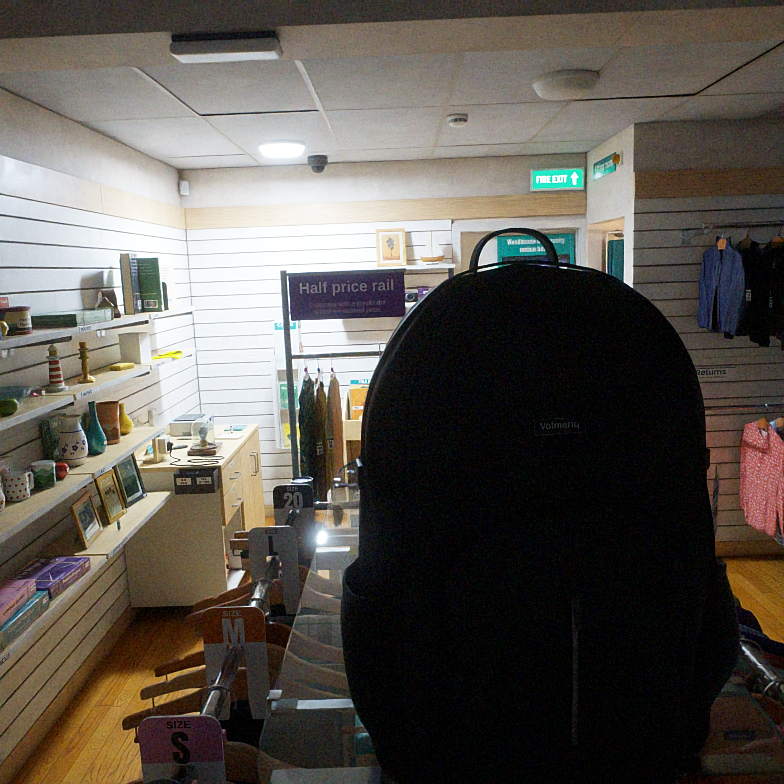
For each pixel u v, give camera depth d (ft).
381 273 10.980
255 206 17.604
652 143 13.970
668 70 10.193
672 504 2.296
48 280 10.706
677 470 2.304
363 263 17.853
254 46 6.221
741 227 14.198
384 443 2.260
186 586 13.284
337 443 11.043
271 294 17.983
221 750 2.830
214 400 18.417
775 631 12.117
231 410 18.457
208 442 14.176
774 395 14.694
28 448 9.954
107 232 12.967
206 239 17.775
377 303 11.053
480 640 2.181
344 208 17.604
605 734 2.259
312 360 18.283
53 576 8.848
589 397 2.219
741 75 10.576
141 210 14.633
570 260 18.157
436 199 17.562
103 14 6.116
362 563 2.453
